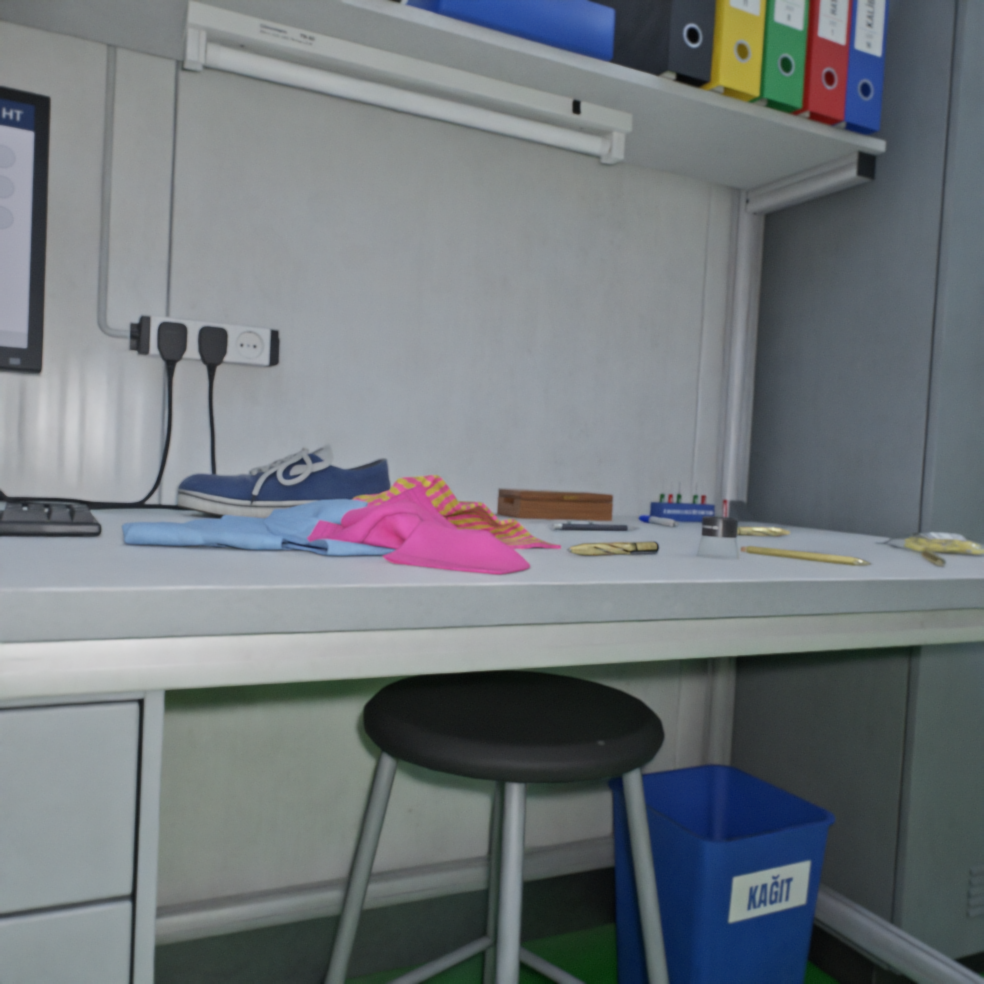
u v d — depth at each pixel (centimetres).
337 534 79.0
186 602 56.0
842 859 153.4
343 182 140.7
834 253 159.4
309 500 114.3
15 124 108.0
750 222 169.2
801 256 166.6
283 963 143.1
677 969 135.2
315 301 139.9
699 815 159.8
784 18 131.3
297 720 142.3
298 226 138.1
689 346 171.1
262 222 135.8
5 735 54.2
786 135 140.1
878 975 148.3
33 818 55.2
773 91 131.2
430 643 66.3
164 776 134.1
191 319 132.2
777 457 170.5
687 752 176.3
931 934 145.7
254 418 136.9
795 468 166.2
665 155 151.9
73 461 126.4
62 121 123.5
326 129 139.1
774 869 134.5
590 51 119.4
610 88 126.2
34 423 124.1
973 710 147.1
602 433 163.8
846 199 157.3
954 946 148.3
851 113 138.0
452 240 149.1
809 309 164.3
